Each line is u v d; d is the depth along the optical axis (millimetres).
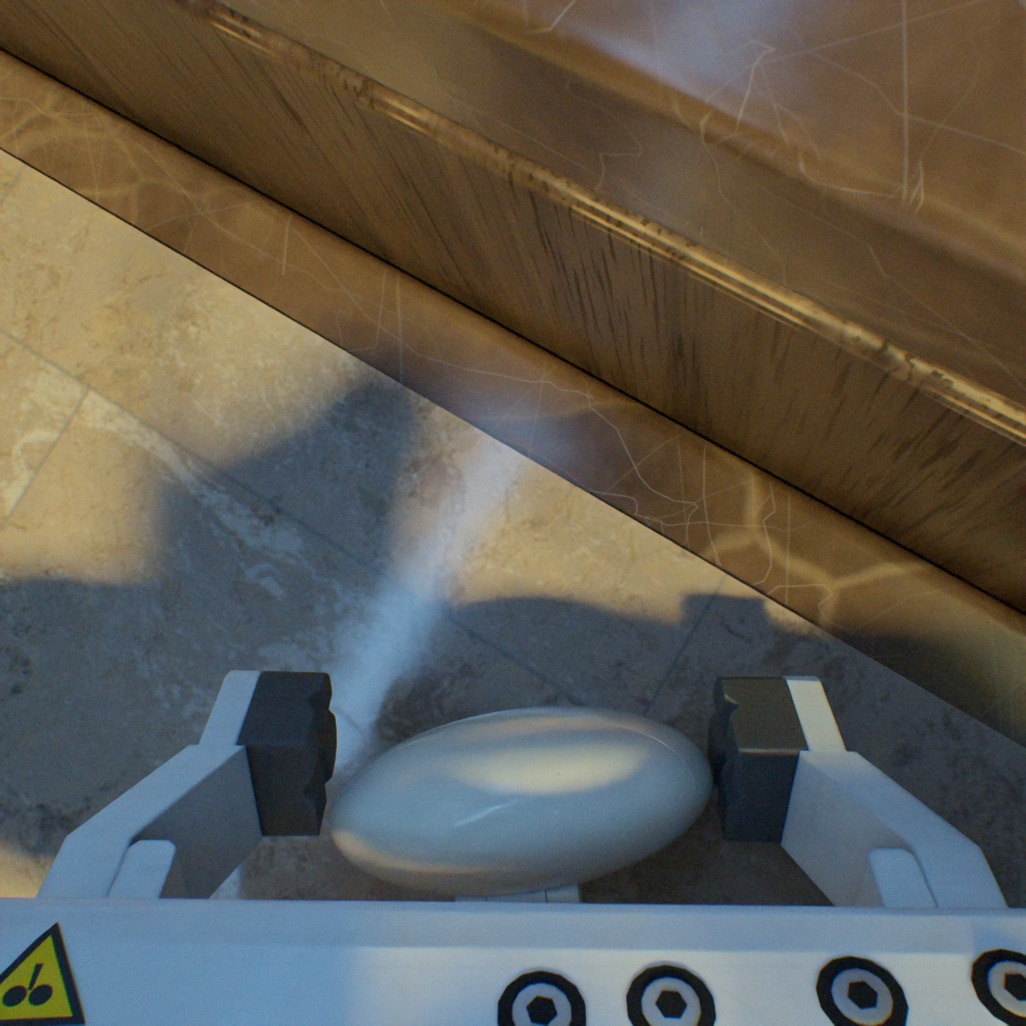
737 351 139
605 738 133
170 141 226
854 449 150
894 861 116
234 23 138
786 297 119
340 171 170
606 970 96
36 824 194
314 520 195
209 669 193
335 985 94
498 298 187
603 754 130
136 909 102
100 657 197
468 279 187
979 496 138
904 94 88
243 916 101
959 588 176
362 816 132
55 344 211
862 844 126
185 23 145
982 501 139
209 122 190
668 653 179
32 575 203
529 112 110
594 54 95
